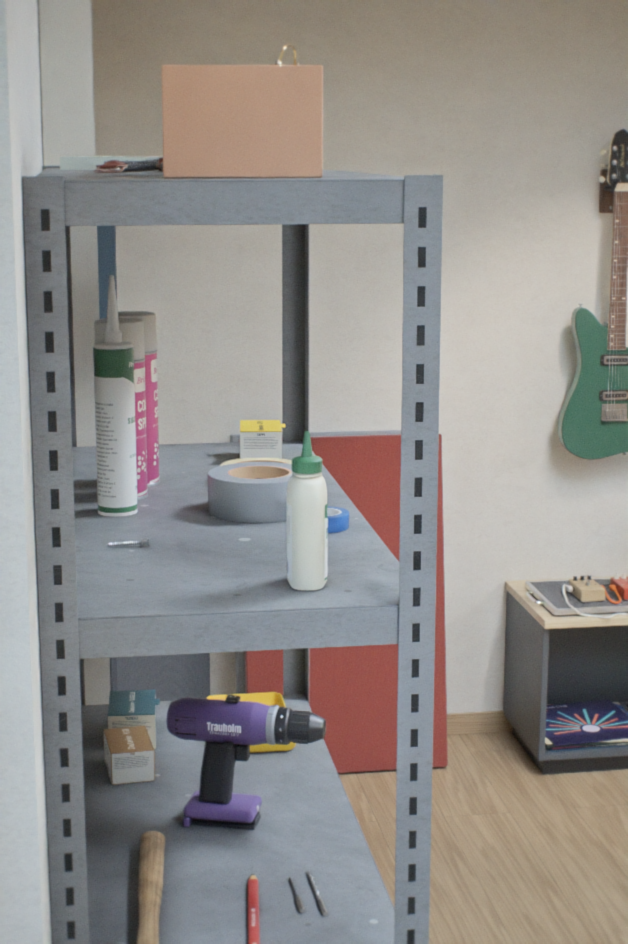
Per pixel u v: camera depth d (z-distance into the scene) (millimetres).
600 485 4750
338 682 4504
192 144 1523
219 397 4514
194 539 1802
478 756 4667
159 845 1906
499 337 4603
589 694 4876
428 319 1486
